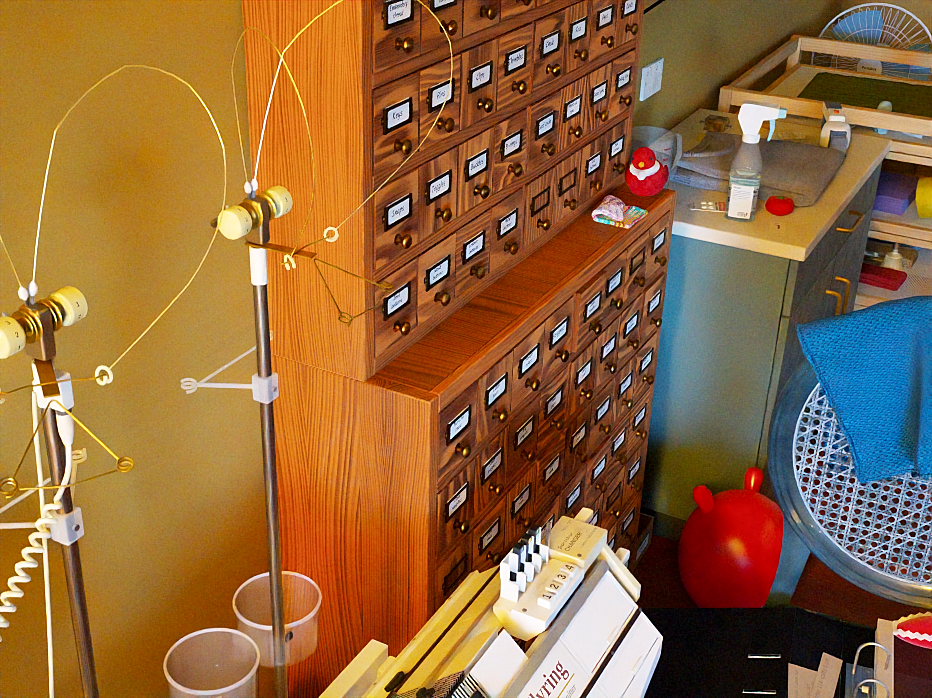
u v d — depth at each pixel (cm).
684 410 269.8
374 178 151.7
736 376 260.2
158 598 163.4
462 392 167.0
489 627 144.6
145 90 137.4
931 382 172.3
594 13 200.8
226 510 172.6
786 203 253.8
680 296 259.1
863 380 179.8
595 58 206.4
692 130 307.3
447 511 171.0
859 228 300.7
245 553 179.8
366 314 158.2
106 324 141.1
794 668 181.3
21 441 133.7
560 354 194.7
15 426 132.4
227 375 164.7
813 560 282.6
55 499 95.9
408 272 165.6
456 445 169.0
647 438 256.3
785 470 190.9
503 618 145.1
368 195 151.4
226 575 176.7
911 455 181.8
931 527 186.3
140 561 157.9
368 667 152.4
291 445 173.9
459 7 159.8
